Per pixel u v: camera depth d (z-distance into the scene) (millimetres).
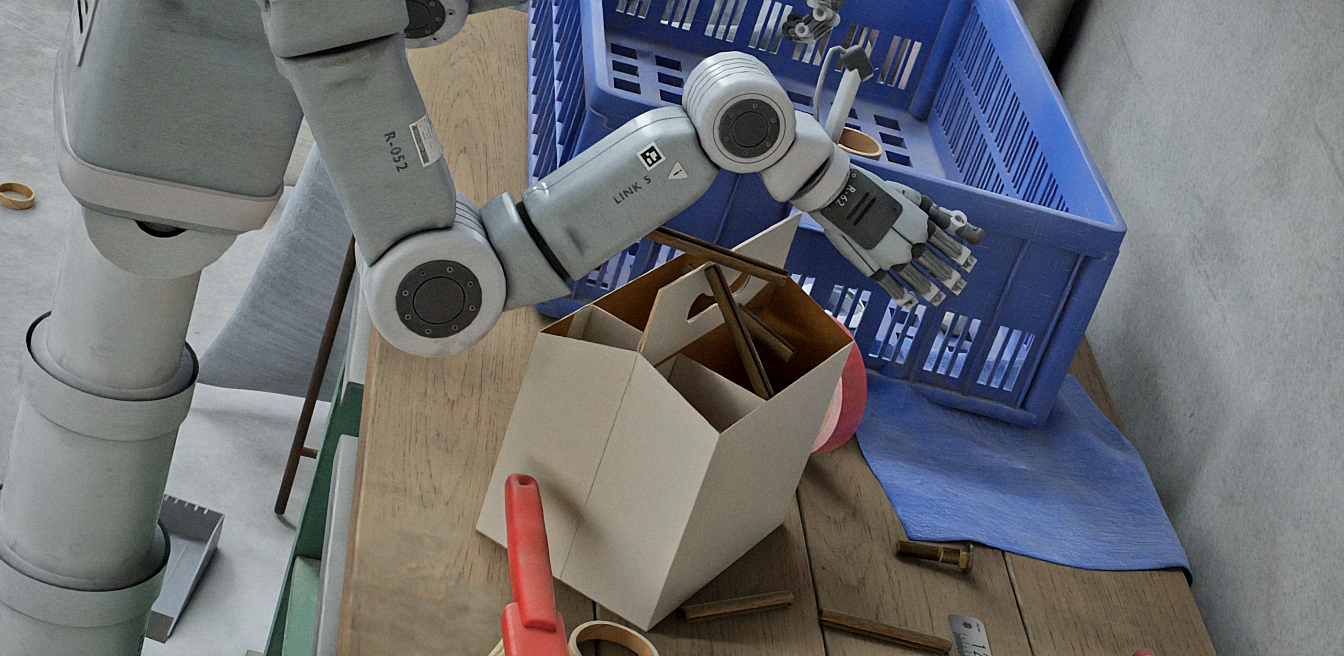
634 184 1378
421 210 1347
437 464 1577
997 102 2156
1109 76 2352
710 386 1487
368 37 1283
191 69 1378
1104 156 2315
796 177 1395
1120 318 2176
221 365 3029
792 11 2322
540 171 1905
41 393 1529
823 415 1603
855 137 2248
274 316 2968
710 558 1530
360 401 2453
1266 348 1857
